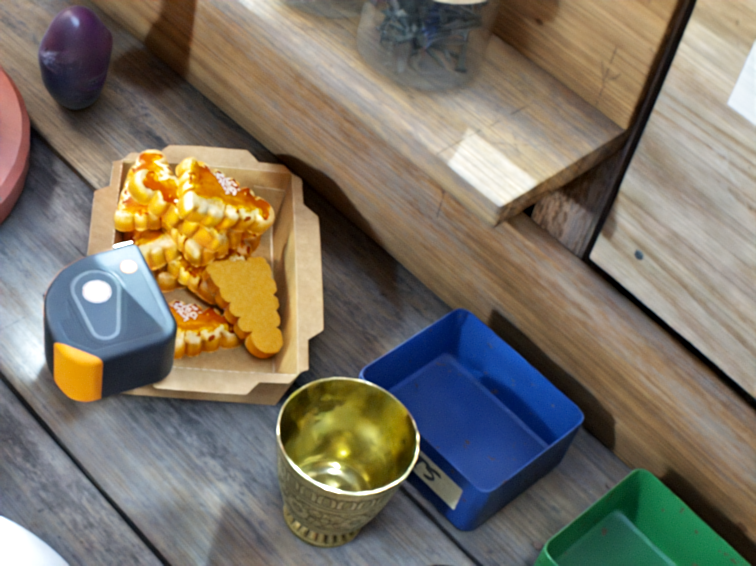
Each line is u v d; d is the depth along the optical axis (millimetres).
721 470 781
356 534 810
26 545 684
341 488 816
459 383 893
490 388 887
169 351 798
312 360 901
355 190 965
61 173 1006
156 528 810
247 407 873
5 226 968
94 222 903
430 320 930
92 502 821
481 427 869
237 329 885
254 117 1027
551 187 720
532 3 752
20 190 977
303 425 799
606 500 793
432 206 902
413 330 923
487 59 773
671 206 734
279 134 1011
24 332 905
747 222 692
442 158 715
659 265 762
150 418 864
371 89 748
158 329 790
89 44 991
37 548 692
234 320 890
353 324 924
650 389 804
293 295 885
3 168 958
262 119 1020
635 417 827
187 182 872
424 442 804
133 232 933
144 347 783
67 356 778
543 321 861
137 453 845
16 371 883
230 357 899
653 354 789
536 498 836
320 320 867
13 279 935
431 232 916
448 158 714
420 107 741
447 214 893
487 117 739
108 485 829
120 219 897
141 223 899
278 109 997
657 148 724
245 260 931
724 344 745
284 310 900
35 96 1063
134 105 1061
